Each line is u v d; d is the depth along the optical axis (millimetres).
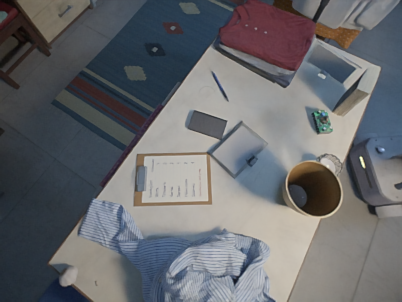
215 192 869
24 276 1418
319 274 1413
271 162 909
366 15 1125
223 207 850
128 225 807
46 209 1555
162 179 883
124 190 874
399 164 1397
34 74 1933
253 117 977
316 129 954
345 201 1563
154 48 2017
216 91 1023
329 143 935
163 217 839
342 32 1448
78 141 1723
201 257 686
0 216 1541
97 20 2138
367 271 1417
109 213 840
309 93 1017
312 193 835
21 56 1810
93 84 1892
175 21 2124
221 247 715
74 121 1781
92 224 828
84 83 1896
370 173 1412
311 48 1103
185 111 989
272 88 1026
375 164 1397
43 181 1621
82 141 1723
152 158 912
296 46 1005
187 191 867
